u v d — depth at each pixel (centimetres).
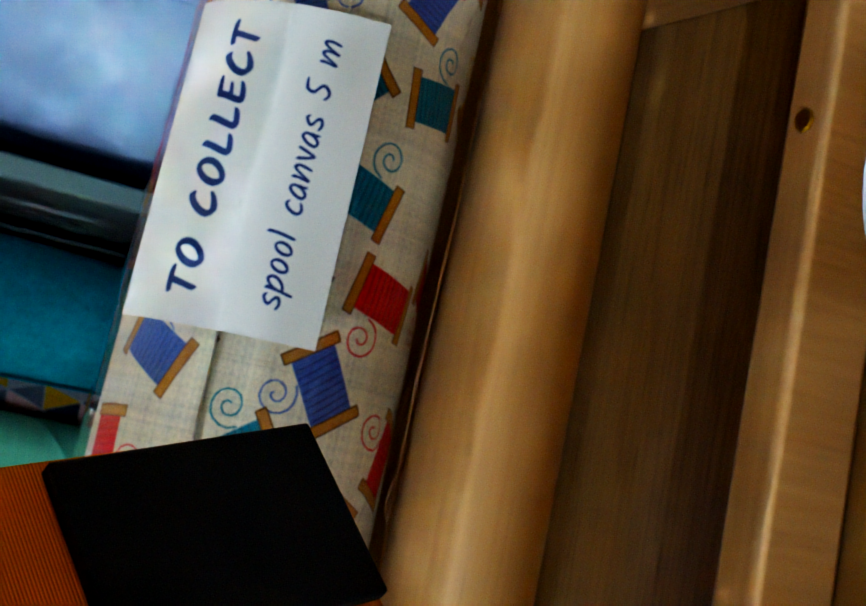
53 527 13.5
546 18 40.3
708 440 45.4
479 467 37.1
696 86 51.7
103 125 92.2
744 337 45.4
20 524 13.3
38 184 99.2
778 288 40.3
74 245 137.3
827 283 40.0
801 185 40.8
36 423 110.1
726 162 48.9
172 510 14.1
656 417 48.0
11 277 96.7
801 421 39.0
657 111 53.4
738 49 50.3
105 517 13.6
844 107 41.2
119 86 79.1
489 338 37.9
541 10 40.4
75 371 100.3
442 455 37.4
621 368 50.4
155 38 66.7
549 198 38.9
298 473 15.3
